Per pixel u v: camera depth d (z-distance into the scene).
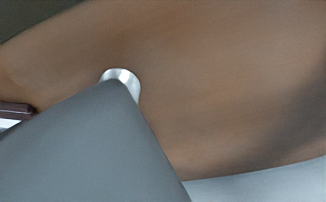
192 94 0.131
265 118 0.143
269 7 0.085
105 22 0.098
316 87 0.116
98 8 0.093
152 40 0.104
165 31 0.100
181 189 0.057
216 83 0.122
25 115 0.149
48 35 0.106
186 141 0.173
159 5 0.090
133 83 0.114
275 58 0.105
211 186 0.235
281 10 0.085
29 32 0.104
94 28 0.101
